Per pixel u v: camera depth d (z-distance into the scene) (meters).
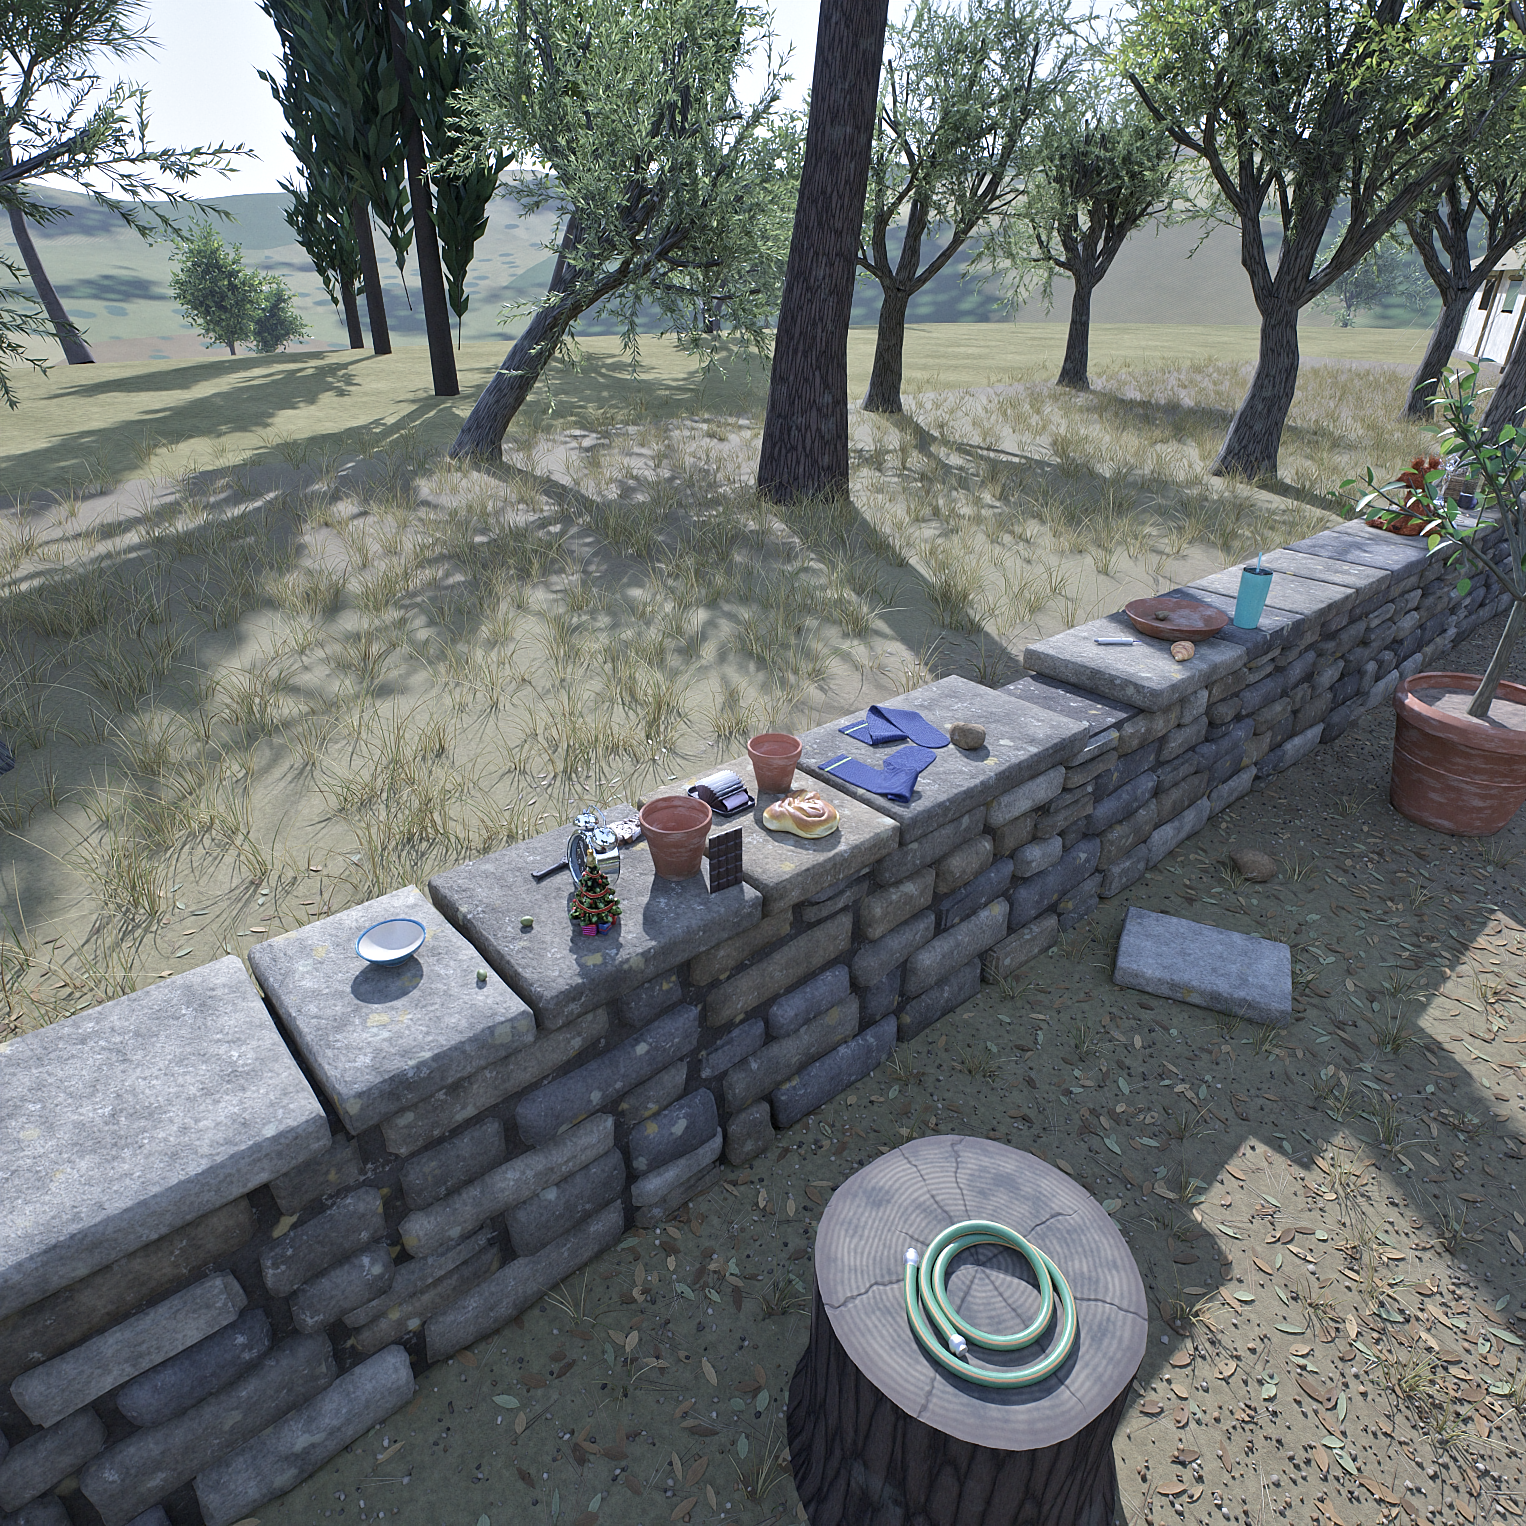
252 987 1.485
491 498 7.563
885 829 1.917
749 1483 1.494
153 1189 1.146
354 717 3.668
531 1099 1.559
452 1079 1.381
